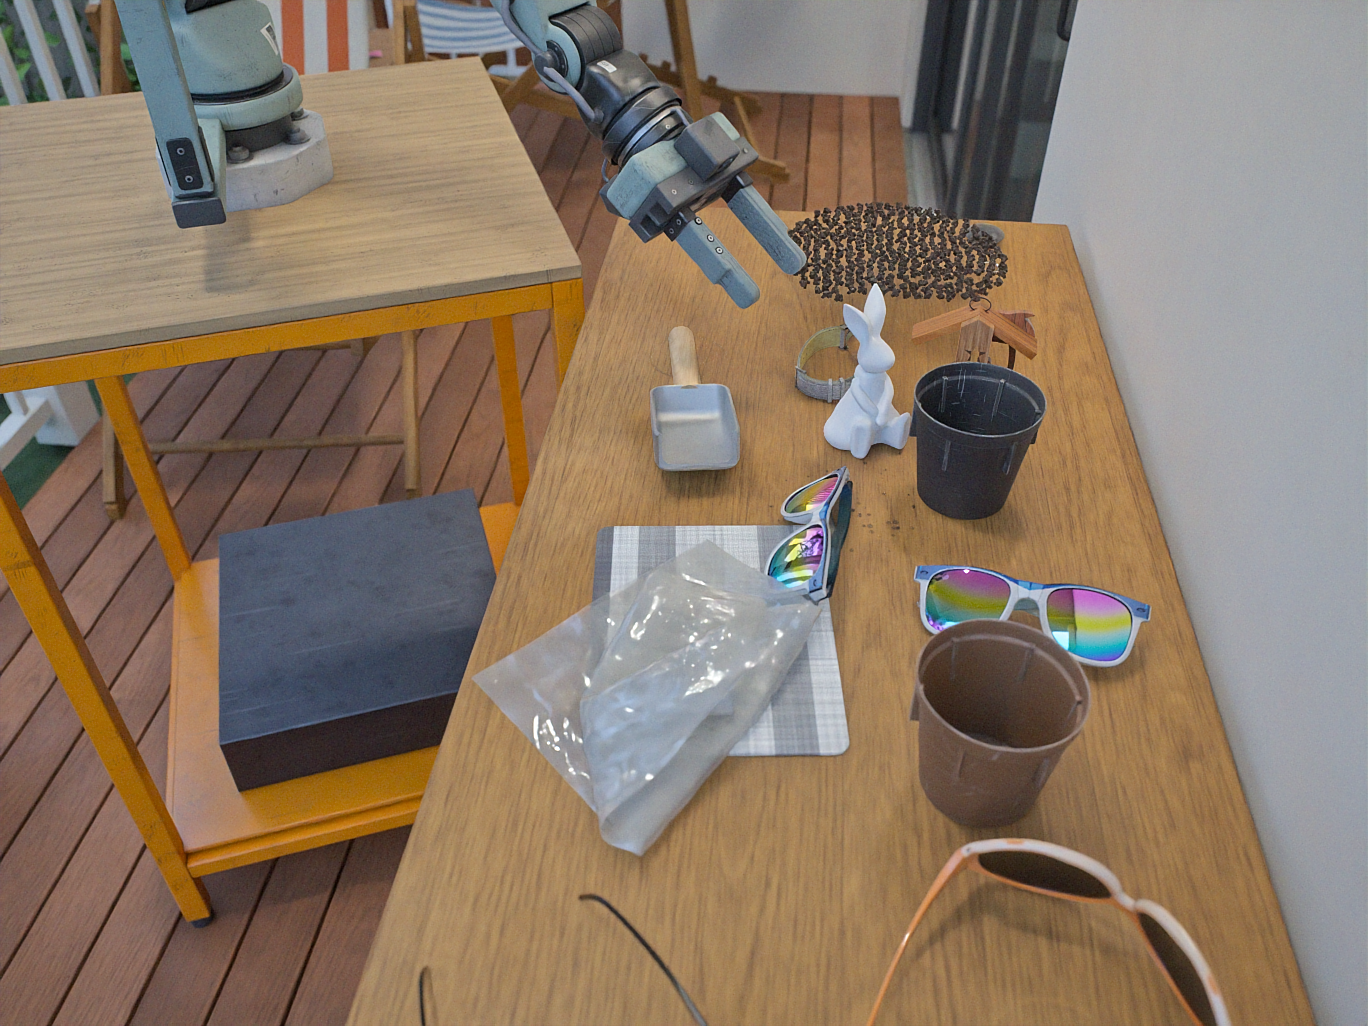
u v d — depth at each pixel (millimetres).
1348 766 567
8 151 1267
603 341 1009
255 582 1656
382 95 1391
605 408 932
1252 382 718
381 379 2499
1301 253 660
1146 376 933
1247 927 585
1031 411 809
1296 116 680
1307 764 609
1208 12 846
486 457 2288
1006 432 839
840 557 796
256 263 1073
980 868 592
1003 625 633
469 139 1290
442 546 1713
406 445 2153
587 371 973
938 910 593
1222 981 564
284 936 1510
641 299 1063
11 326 989
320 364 2544
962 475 794
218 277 1053
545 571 786
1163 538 811
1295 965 570
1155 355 913
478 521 1756
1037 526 821
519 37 835
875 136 3493
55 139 1292
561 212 3108
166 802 1509
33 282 1047
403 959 573
